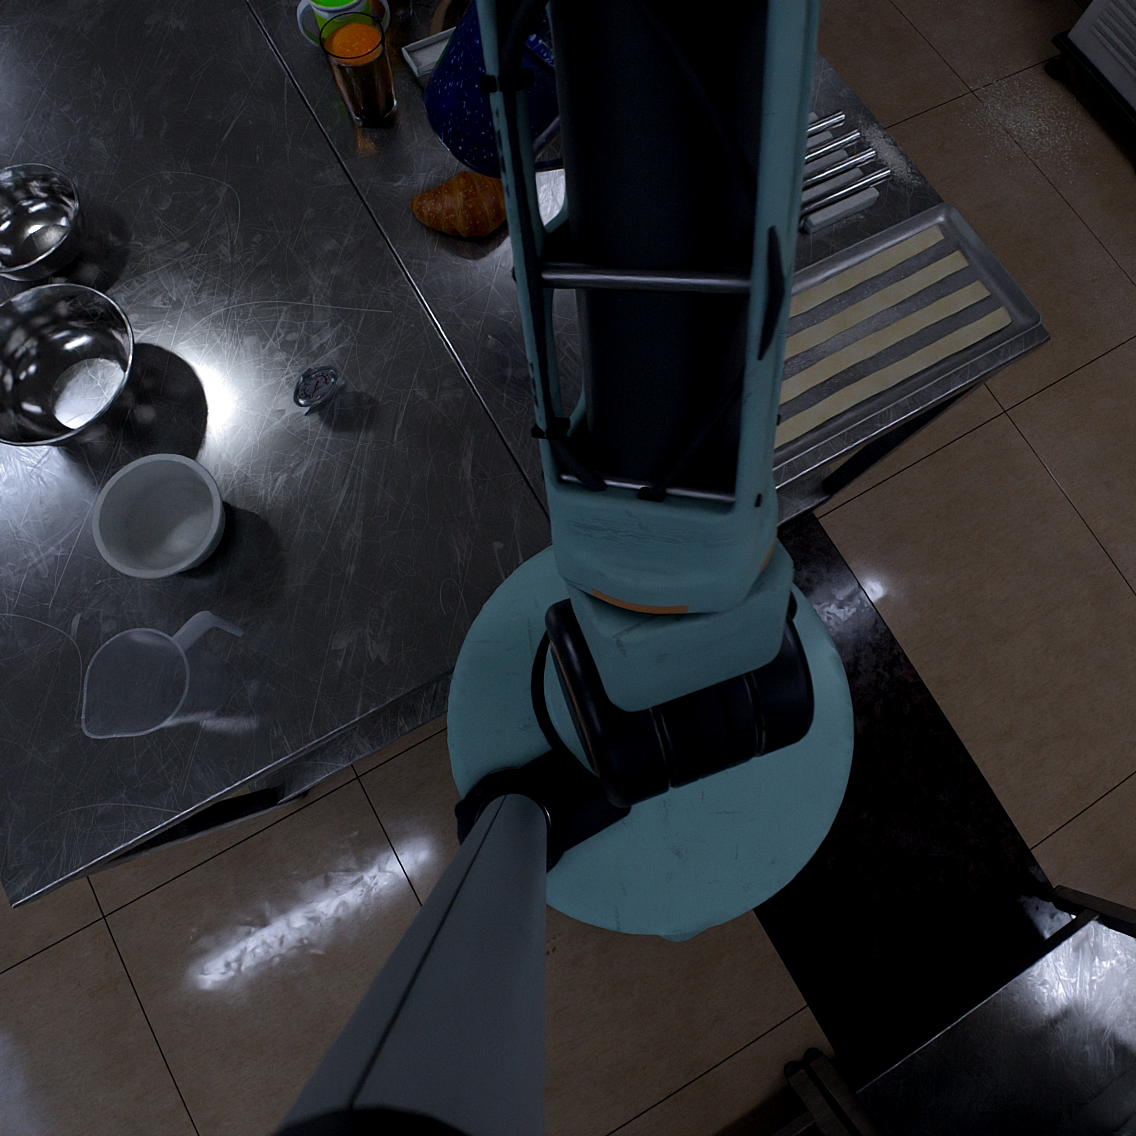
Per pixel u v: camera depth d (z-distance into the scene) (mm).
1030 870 1520
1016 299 871
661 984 1448
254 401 819
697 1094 1400
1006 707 1603
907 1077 1240
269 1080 1383
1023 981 1283
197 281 855
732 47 170
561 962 1453
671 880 539
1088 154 1993
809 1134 1215
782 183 176
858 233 898
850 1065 1419
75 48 940
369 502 794
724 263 208
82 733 726
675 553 263
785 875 542
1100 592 1675
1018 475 1740
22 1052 1376
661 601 273
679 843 546
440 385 830
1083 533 1709
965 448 1753
